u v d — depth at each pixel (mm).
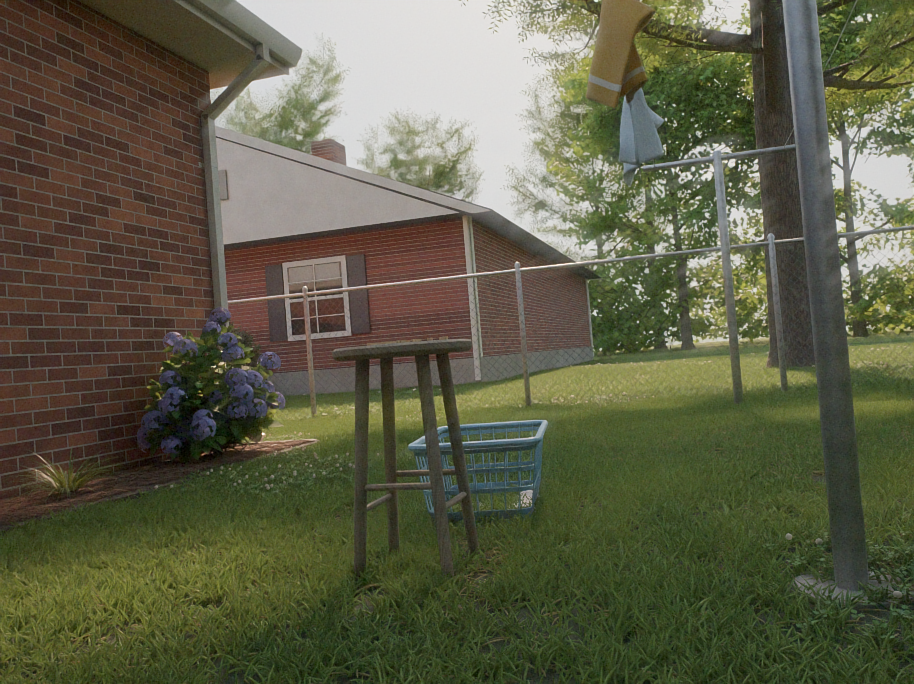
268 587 1748
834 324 1476
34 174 3858
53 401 3853
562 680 1121
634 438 3744
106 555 2213
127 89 4567
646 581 1532
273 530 2267
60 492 3486
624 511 2262
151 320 4599
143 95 4700
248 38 4991
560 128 45180
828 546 1785
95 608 1638
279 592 1659
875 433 3418
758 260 31966
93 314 4159
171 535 2373
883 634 1222
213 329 4441
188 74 5155
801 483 2462
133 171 4557
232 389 4181
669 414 4894
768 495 2296
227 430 4301
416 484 1781
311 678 1219
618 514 2210
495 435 4553
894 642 1190
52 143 3985
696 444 3470
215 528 2428
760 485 2540
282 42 5256
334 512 2547
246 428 4441
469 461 3473
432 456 1766
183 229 4965
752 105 28830
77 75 4193
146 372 4520
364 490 1816
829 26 27370
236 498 2947
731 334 5309
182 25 4643
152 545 2321
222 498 3019
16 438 3628
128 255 4457
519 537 2026
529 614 1505
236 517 2542
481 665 1177
